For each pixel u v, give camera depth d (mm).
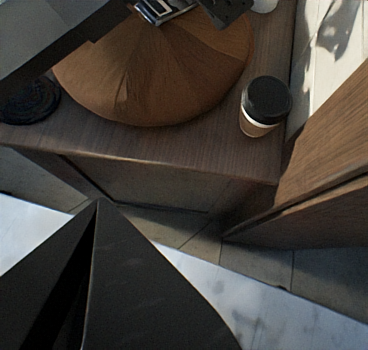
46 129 476
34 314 59
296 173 430
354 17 357
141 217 1197
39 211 518
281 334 516
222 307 514
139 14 467
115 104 430
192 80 461
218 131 520
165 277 63
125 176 715
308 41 522
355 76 309
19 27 230
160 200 977
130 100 429
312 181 367
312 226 581
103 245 74
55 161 611
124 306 58
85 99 440
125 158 480
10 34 229
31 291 64
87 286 84
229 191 702
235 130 525
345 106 318
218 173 496
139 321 55
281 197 479
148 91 442
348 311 1212
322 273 1240
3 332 56
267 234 822
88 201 1187
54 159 597
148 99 442
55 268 69
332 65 394
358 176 304
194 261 529
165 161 487
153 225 1195
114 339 52
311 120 410
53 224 515
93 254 72
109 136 487
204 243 1202
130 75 433
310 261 1247
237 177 500
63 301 69
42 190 1177
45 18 230
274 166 515
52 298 64
